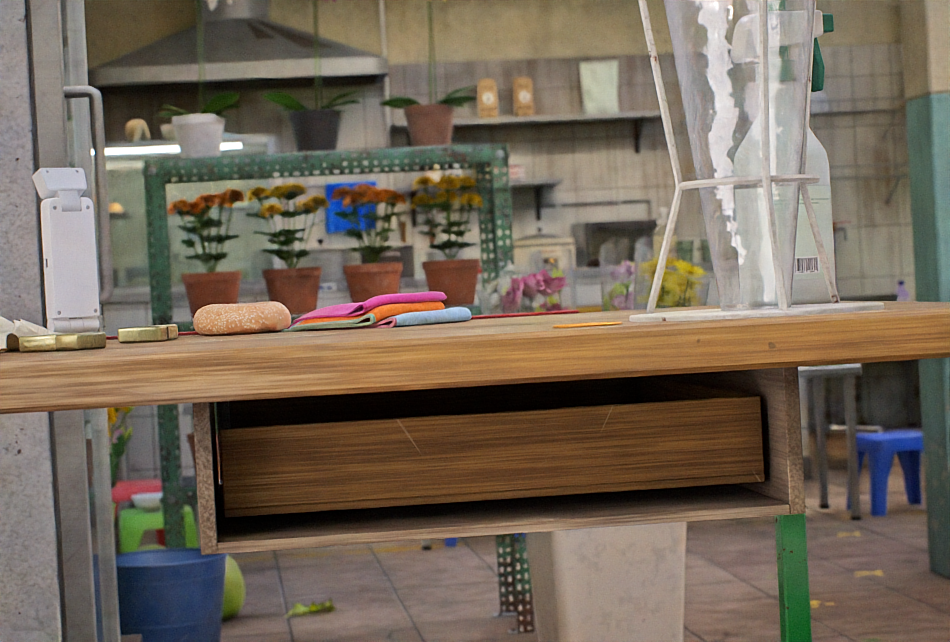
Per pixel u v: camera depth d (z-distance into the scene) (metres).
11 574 2.762
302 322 1.859
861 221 10.279
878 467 6.743
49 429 2.777
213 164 4.783
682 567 3.839
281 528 1.564
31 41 2.759
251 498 1.541
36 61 2.759
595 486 1.573
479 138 10.040
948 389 5.293
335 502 1.550
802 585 2.013
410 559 6.307
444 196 5.073
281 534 1.525
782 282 1.491
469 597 5.486
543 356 1.421
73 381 1.382
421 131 4.980
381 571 6.075
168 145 7.713
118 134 9.828
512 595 5.188
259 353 1.397
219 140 4.942
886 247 10.296
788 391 1.545
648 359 1.430
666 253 1.597
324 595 5.660
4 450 2.759
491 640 4.810
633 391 2.024
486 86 9.896
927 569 5.538
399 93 9.990
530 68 10.068
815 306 1.552
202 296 4.860
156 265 4.767
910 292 10.314
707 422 1.583
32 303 2.761
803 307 1.539
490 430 1.563
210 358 1.393
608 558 3.814
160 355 1.391
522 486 1.566
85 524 2.773
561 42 10.095
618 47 10.130
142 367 1.387
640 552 3.821
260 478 1.542
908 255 10.311
